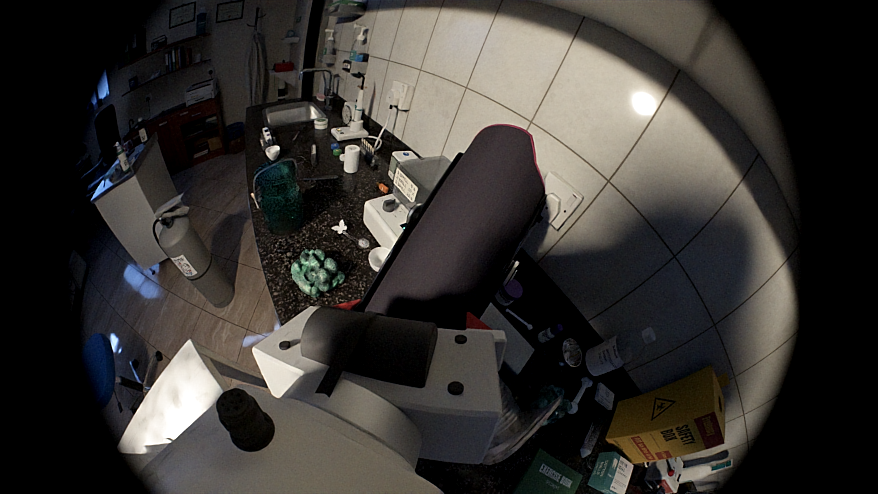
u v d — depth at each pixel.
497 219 0.221
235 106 1.604
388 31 0.525
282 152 0.584
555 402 0.193
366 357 0.075
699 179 0.165
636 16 0.090
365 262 0.430
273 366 0.073
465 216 0.222
